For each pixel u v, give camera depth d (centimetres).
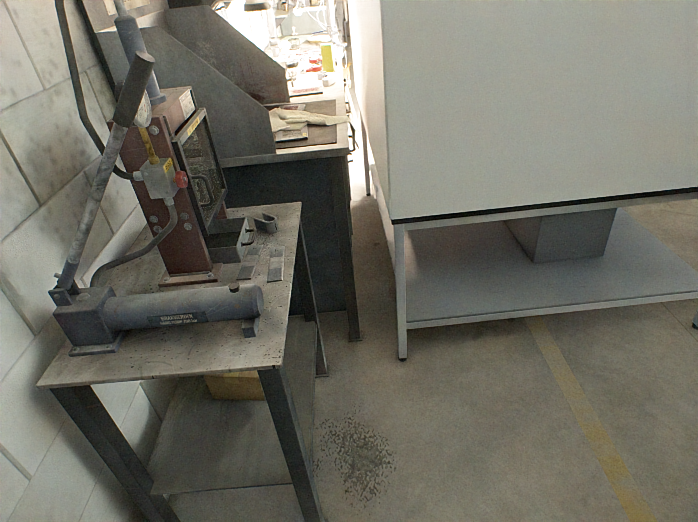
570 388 165.5
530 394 165.0
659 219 252.4
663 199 145.6
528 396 164.3
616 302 171.3
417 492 139.3
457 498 136.7
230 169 152.3
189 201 100.2
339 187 152.7
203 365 86.7
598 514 129.4
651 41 115.6
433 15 109.0
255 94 190.5
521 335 189.4
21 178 93.2
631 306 197.7
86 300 89.3
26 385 89.5
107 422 99.6
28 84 97.9
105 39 123.3
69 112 111.4
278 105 189.5
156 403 142.0
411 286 187.3
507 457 146.0
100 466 110.5
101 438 98.6
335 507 137.8
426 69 116.2
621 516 128.5
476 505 134.5
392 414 163.3
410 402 166.8
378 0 110.0
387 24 109.6
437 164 131.9
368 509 136.4
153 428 138.8
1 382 83.6
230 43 178.7
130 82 65.1
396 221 143.1
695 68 120.2
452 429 156.1
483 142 128.8
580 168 135.5
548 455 145.3
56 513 94.4
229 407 135.1
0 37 91.0
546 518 129.8
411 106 121.5
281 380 89.5
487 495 136.6
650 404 157.1
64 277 85.5
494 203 140.8
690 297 172.2
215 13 172.4
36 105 99.8
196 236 104.5
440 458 147.7
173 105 96.1
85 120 86.0
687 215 253.2
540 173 135.7
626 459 141.9
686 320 188.0
